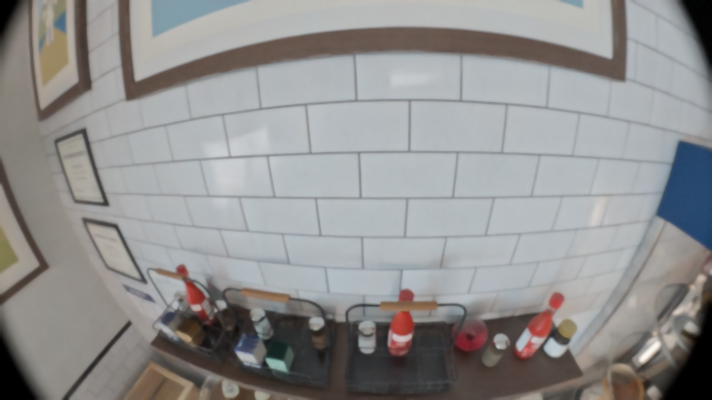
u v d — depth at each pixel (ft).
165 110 1.197
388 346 1.384
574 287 1.351
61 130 1.406
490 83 0.950
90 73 1.137
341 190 1.258
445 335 1.375
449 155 1.114
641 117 0.808
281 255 1.498
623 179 0.978
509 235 1.242
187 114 1.192
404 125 1.088
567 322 1.067
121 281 2.210
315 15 0.885
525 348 1.119
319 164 1.217
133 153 1.358
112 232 1.768
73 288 1.884
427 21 0.842
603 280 1.298
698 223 0.575
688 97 0.623
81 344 1.745
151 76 1.026
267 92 1.100
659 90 0.706
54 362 1.223
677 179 0.774
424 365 1.255
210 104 1.154
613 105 0.839
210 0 0.875
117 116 1.256
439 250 1.334
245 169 1.283
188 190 1.402
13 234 1.117
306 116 1.131
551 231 1.200
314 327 1.342
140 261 1.879
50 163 1.645
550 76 0.876
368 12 0.858
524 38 0.766
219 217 1.449
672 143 0.786
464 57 0.924
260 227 1.428
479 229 1.250
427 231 1.293
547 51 0.764
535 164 1.059
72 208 1.854
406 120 1.078
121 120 1.264
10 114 1.046
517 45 0.785
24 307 1.079
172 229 1.580
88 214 1.799
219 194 1.376
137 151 1.345
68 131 1.393
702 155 0.547
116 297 2.516
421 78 0.993
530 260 1.293
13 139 1.133
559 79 0.870
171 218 1.534
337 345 1.487
